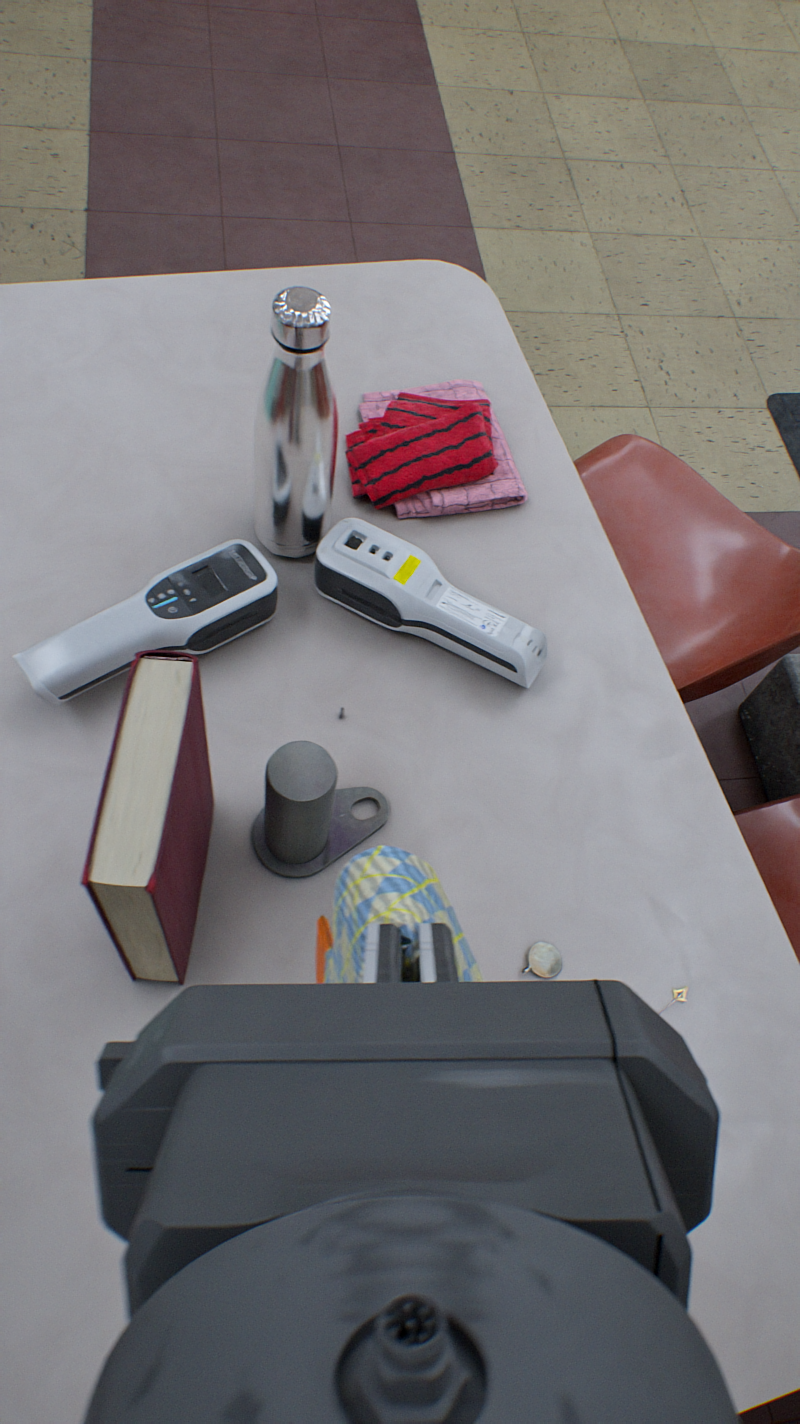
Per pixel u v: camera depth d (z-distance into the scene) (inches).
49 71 95.87
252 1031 7.14
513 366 41.73
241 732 31.54
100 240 85.12
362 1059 6.93
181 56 100.26
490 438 37.80
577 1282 4.36
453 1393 3.66
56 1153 24.99
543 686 33.99
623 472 54.81
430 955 9.39
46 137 90.92
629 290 91.83
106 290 40.60
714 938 30.31
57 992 26.90
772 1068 28.57
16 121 91.43
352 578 32.65
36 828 29.07
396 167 96.19
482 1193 5.37
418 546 36.25
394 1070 6.83
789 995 29.73
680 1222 5.64
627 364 86.68
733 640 50.39
